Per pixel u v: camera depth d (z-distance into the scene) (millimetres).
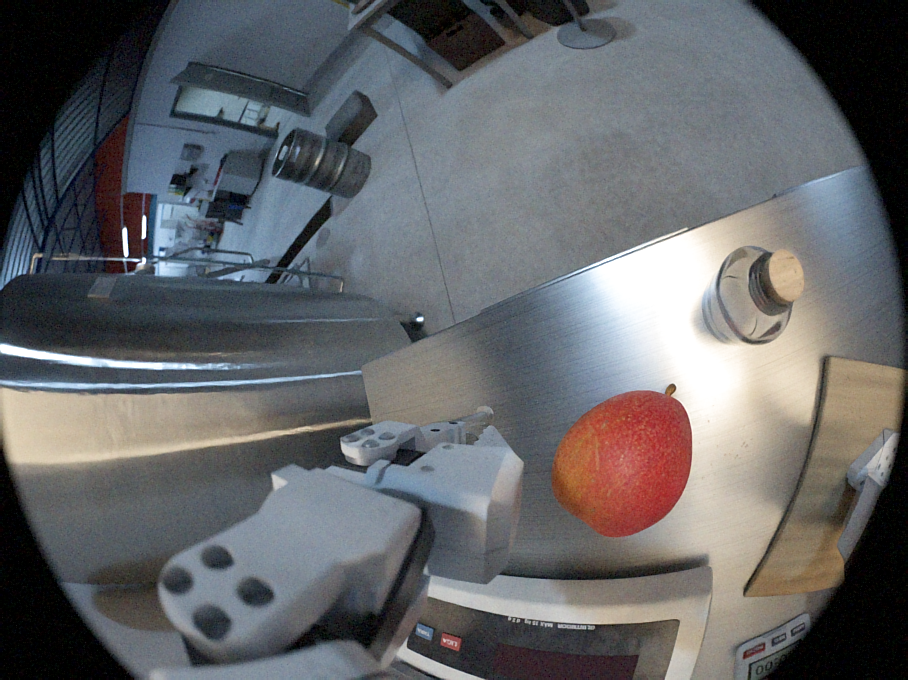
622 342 167
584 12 758
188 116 2250
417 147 1523
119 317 404
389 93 1741
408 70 1623
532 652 124
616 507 101
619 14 650
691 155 682
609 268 171
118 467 305
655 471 98
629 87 771
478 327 233
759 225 101
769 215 94
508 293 1192
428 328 1453
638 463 101
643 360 158
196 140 2756
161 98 1585
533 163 1097
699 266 133
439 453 106
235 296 749
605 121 876
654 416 111
